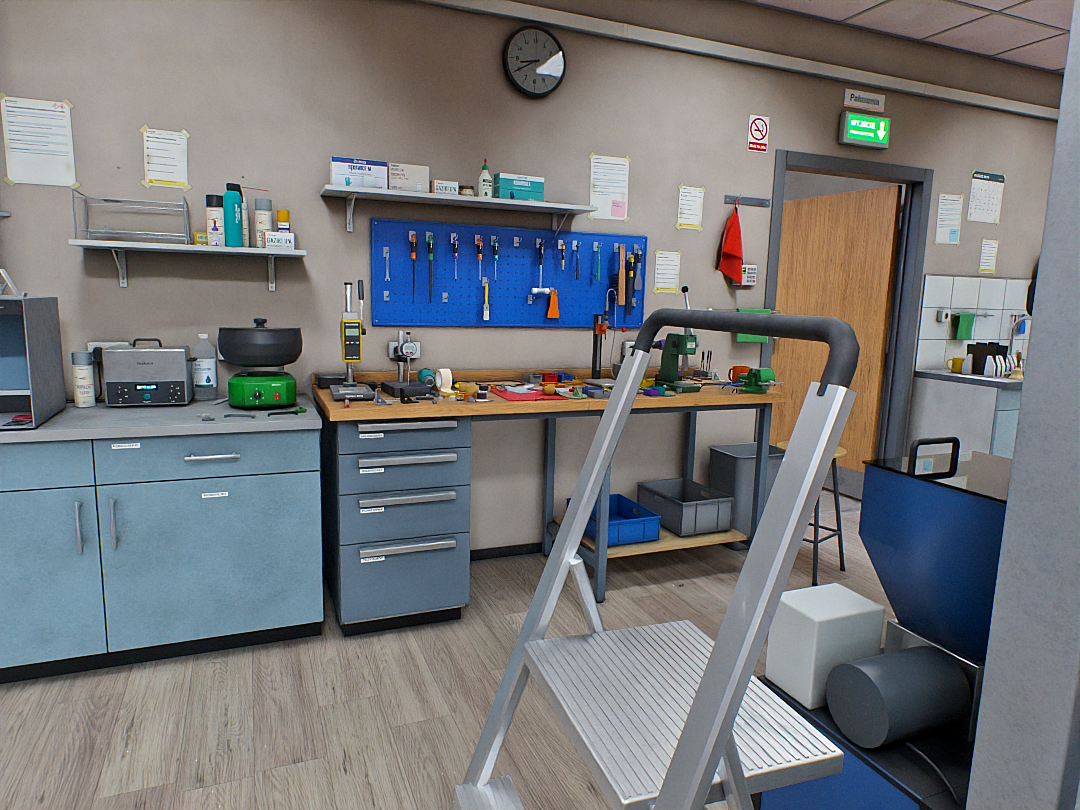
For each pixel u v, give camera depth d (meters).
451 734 2.119
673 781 0.616
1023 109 4.439
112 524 2.261
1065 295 0.798
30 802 1.795
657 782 0.666
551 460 3.502
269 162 2.877
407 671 2.463
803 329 0.651
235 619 2.497
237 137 2.819
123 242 2.493
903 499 1.304
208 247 2.598
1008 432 4.049
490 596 3.092
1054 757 0.826
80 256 2.678
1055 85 4.574
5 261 2.591
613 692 0.815
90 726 2.110
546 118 3.297
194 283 2.840
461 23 3.084
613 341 3.379
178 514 2.372
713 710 0.599
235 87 2.789
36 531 2.221
